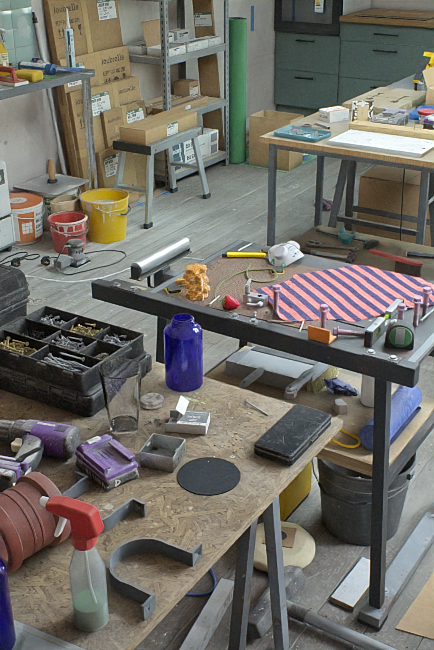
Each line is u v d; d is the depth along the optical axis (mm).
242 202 5681
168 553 1516
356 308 2380
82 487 1679
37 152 5332
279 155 6285
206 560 1512
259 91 7382
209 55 6221
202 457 1788
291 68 7409
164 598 1431
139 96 5703
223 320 2292
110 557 1479
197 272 2407
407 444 2427
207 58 6239
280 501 2744
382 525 2288
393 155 3615
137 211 5536
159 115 5418
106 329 2080
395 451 2376
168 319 2398
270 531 1885
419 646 2331
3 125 5050
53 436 1762
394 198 4856
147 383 2060
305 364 2808
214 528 1588
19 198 5051
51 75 4785
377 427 2189
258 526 2703
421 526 2705
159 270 2633
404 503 2875
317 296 2447
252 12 7002
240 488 1694
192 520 1609
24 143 5223
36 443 1752
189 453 1801
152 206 5622
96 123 5394
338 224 5291
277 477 1725
